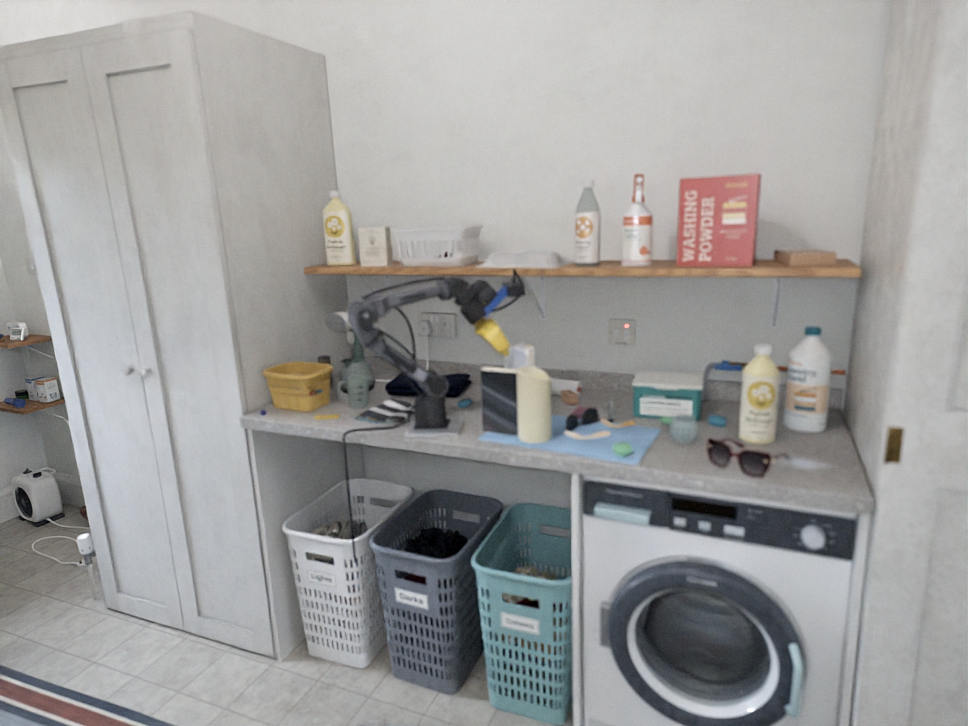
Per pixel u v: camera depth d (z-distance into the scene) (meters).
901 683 1.328
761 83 1.705
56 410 3.336
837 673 1.433
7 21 2.794
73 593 2.628
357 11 2.126
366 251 2.074
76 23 2.639
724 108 1.754
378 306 1.587
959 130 1.078
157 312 2.011
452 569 1.855
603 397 1.992
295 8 2.217
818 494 1.305
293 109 2.080
